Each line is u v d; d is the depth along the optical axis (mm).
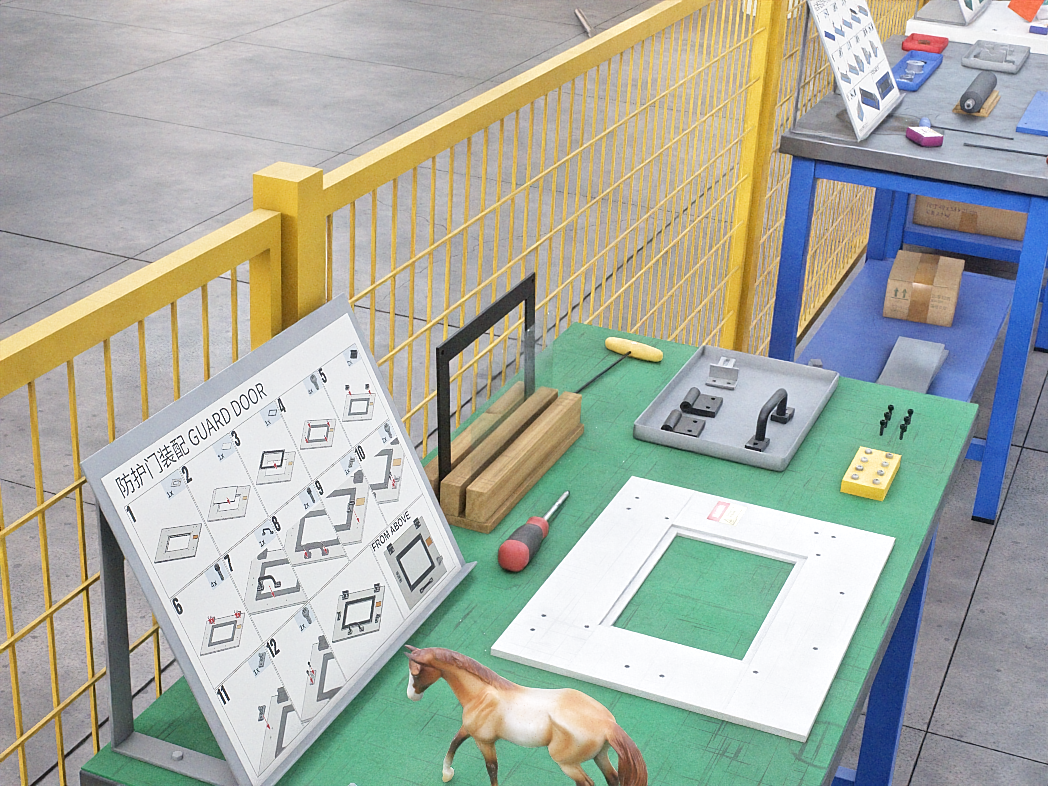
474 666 1370
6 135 5941
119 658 1440
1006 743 2903
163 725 1505
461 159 5967
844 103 3418
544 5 8578
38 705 2851
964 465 3907
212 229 5136
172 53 7198
